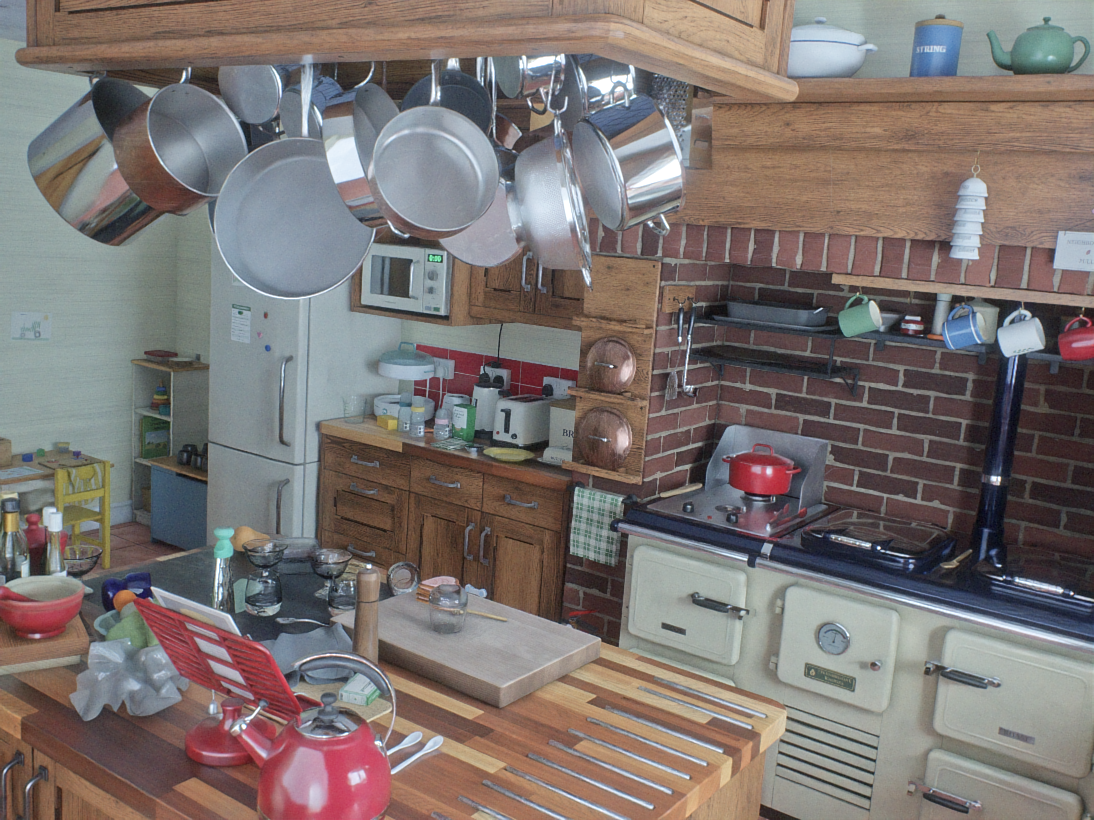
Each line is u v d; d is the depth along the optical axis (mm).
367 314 4797
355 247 1974
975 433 3515
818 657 3174
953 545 3330
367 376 4859
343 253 1974
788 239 3100
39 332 5425
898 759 3115
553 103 1886
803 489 3639
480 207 1728
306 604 2494
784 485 3695
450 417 4641
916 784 3020
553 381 4536
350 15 1640
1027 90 2483
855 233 2970
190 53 1828
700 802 1825
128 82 2323
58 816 1912
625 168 1607
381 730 1920
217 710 1943
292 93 1969
